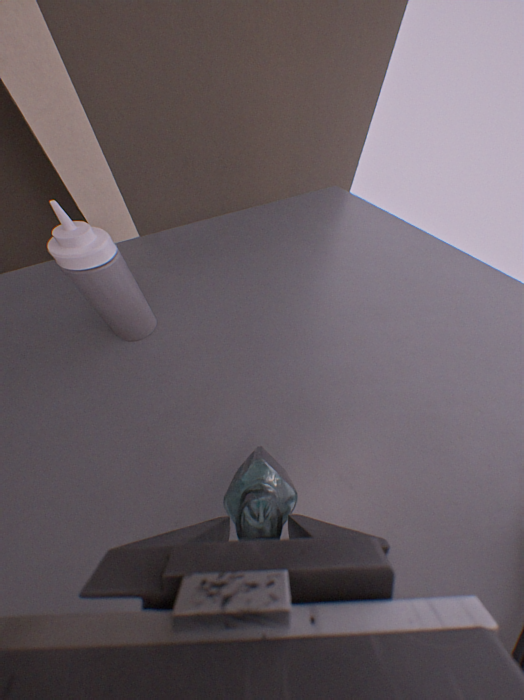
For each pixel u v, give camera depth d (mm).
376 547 53
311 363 382
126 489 266
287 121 817
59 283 454
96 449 288
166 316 422
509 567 247
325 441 311
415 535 258
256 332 413
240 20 574
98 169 596
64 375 343
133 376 349
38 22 414
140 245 544
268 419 324
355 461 299
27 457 278
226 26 566
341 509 268
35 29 417
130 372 352
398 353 406
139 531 245
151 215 747
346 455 303
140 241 553
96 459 282
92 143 558
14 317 399
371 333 429
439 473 297
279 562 50
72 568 226
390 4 766
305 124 866
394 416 338
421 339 428
